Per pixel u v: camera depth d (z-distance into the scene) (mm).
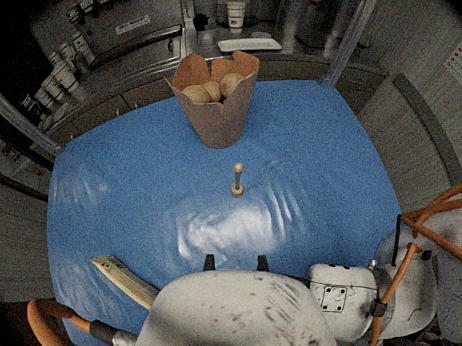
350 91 776
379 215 290
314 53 536
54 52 305
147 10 417
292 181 307
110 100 460
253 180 305
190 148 322
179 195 289
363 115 1026
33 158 397
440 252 55
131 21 434
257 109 364
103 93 420
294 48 536
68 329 145
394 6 275
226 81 220
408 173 751
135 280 208
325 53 551
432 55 278
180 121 345
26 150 333
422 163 623
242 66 228
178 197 288
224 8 639
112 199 279
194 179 301
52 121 387
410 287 75
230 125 249
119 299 212
